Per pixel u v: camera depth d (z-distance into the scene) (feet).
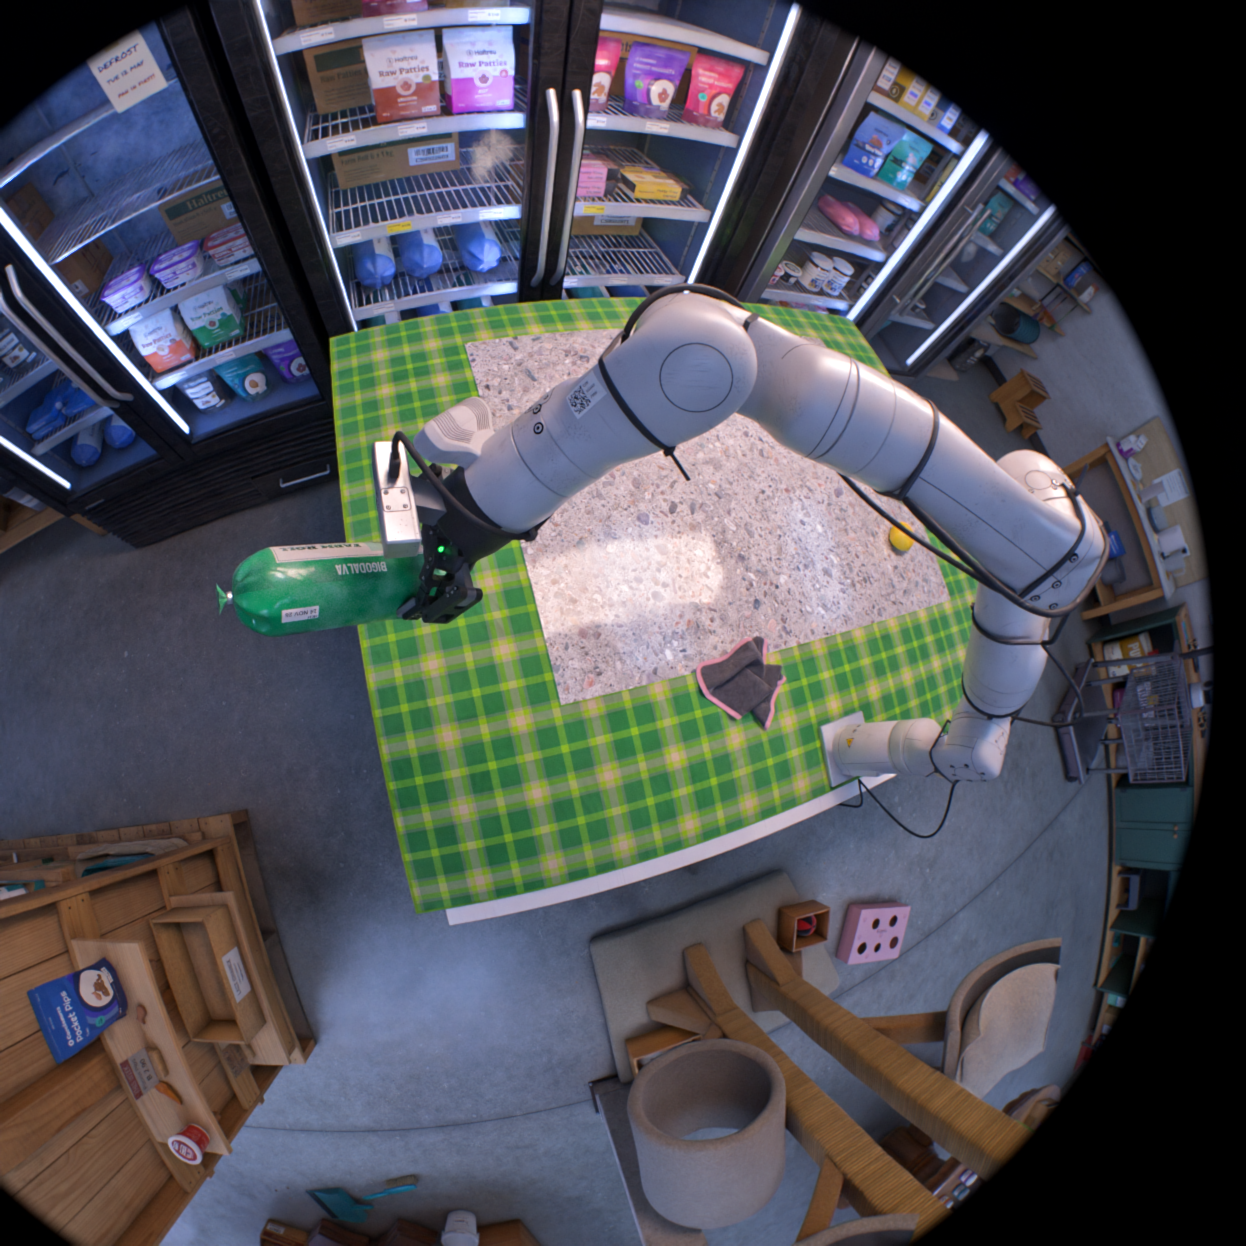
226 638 5.272
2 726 5.006
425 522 1.088
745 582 2.500
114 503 4.380
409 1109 4.127
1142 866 3.087
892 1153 3.005
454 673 2.401
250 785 4.936
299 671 5.195
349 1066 4.250
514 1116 4.113
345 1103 4.121
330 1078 4.201
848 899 4.605
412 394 2.750
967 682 1.097
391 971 4.535
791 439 0.681
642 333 0.603
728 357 0.558
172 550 5.515
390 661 2.413
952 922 4.412
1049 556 0.506
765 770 2.296
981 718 1.289
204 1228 3.243
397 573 1.343
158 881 3.332
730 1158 1.669
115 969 1.917
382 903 4.698
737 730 2.340
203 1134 1.655
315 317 3.253
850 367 0.556
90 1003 1.599
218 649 5.246
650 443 0.761
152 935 2.977
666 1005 4.109
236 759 4.992
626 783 2.292
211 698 5.129
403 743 2.333
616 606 2.468
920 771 1.617
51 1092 1.199
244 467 4.706
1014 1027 1.362
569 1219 3.632
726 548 2.540
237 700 5.126
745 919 4.468
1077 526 0.437
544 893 2.195
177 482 4.526
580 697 2.375
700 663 2.400
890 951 4.165
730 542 2.548
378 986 4.493
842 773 2.236
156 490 4.509
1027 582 0.581
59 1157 0.993
